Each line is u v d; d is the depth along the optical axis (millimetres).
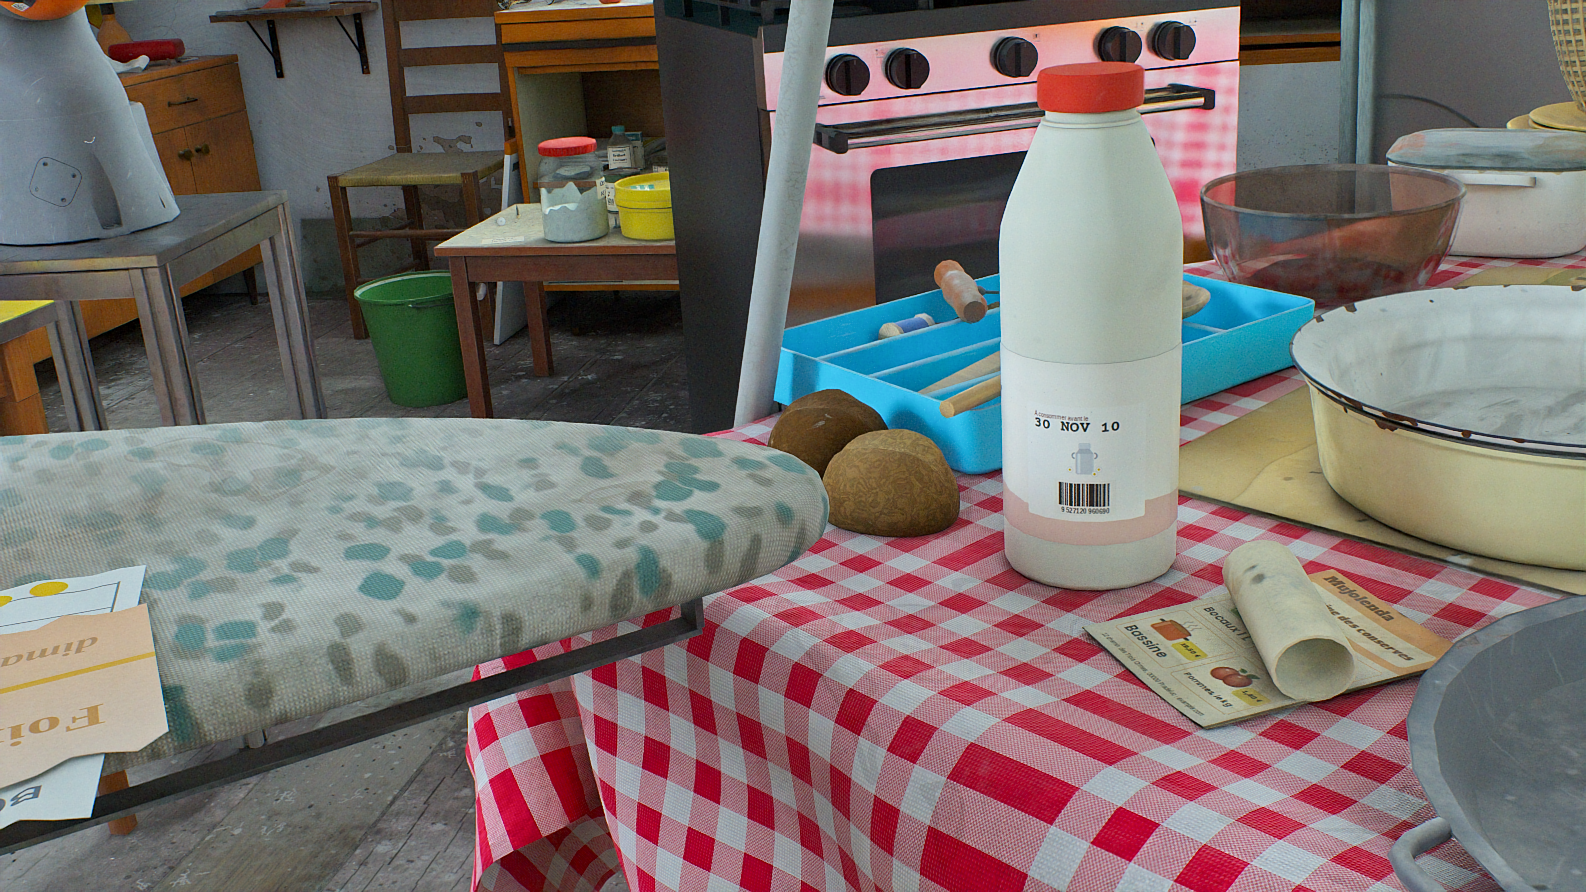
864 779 651
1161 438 742
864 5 2441
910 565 805
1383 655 680
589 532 621
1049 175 709
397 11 4292
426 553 612
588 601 587
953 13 2204
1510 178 1260
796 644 709
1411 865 490
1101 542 749
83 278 1910
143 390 3904
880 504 831
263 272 4780
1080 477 740
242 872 1897
